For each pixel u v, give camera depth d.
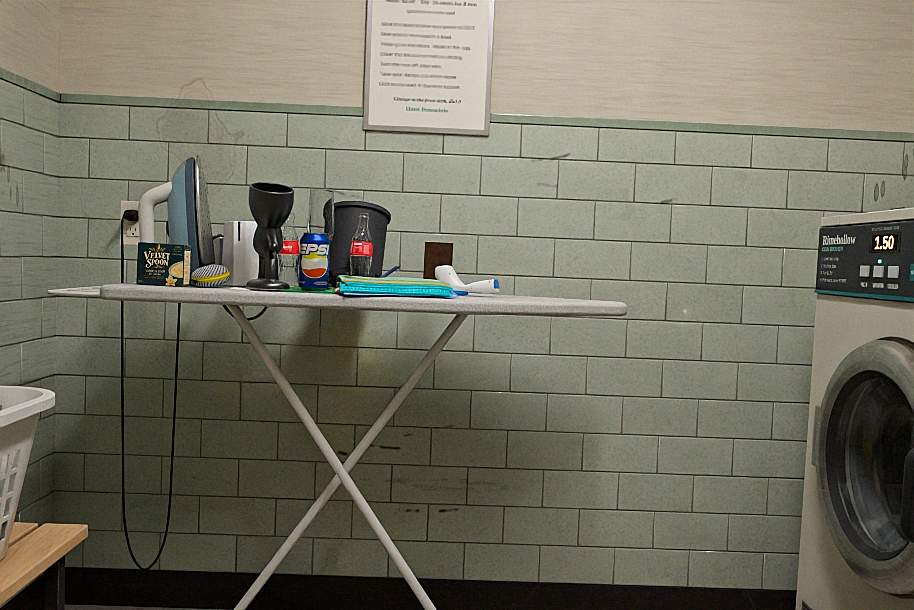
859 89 2.176
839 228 1.761
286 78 2.140
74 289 1.820
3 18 1.852
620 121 2.159
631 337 2.196
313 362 2.181
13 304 1.938
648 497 2.223
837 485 1.683
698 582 2.240
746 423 2.217
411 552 2.218
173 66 2.132
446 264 1.983
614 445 2.213
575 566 2.230
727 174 2.176
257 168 2.148
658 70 2.161
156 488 2.192
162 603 2.207
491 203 2.167
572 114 2.163
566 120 2.156
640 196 2.175
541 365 2.195
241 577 2.208
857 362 1.587
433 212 2.165
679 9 2.153
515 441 2.206
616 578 2.234
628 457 2.216
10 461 1.282
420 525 2.214
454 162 2.159
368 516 1.857
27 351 2.014
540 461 2.211
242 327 1.827
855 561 1.564
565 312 1.776
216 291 1.675
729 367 2.207
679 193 2.177
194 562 2.206
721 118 2.172
